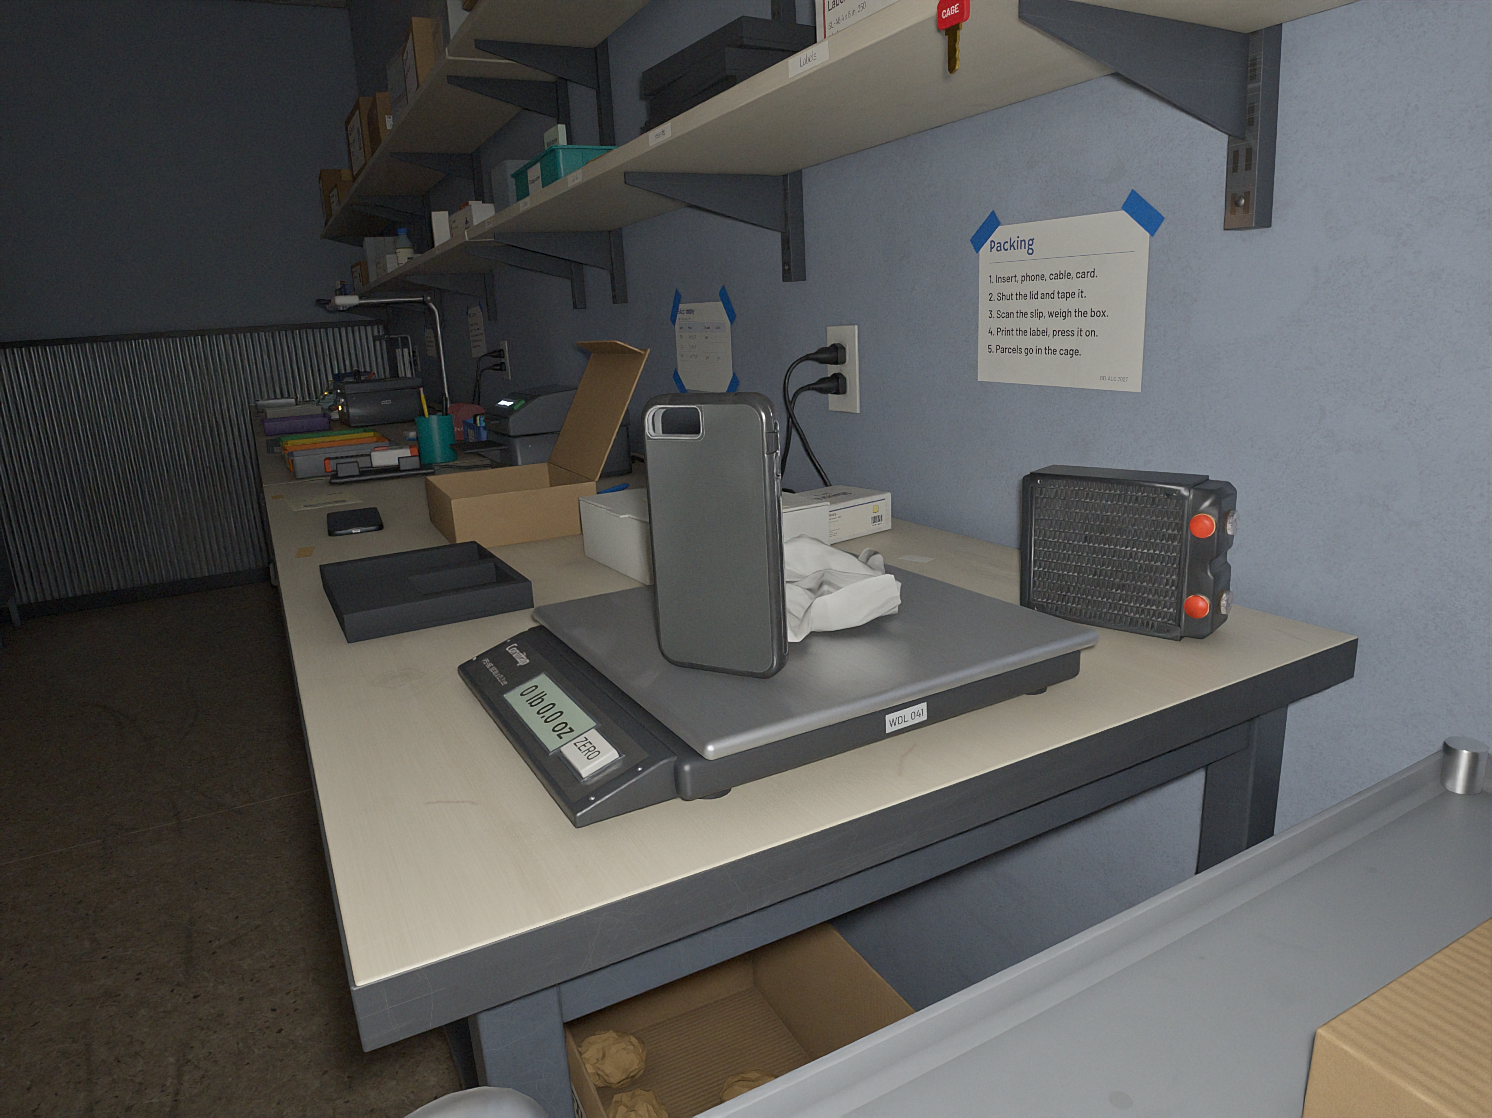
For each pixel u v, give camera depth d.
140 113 4.124
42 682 3.398
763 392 1.445
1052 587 0.751
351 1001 1.651
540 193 1.379
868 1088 0.385
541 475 1.358
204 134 4.260
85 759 2.714
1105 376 0.866
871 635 0.612
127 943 1.837
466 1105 0.282
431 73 1.885
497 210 2.022
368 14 3.972
